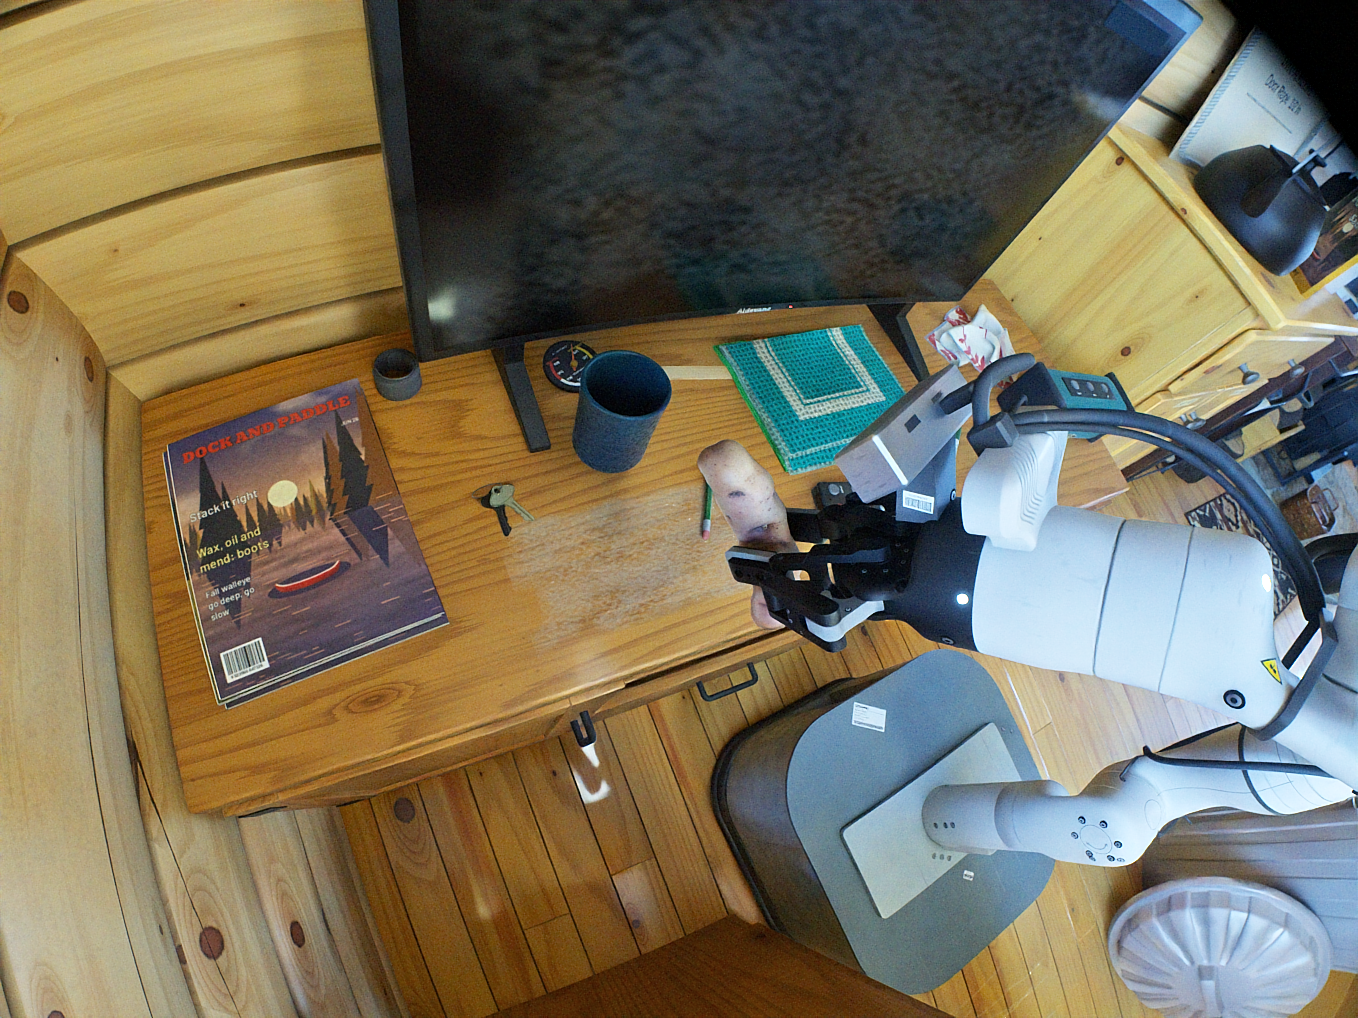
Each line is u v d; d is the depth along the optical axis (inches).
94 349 17.89
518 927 35.40
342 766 17.00
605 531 20.75
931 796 29.30
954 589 8.78
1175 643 6.08
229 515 18.12
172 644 17.07
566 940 35.60
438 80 9.90
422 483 20.21
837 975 23.63
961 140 15.04
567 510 20.77
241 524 18.10
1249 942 27.95
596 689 20.30
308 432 19.51
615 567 20.39
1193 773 15.61
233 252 17.55
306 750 16.90
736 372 23.66
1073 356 29.80
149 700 17.73
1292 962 25.54
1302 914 25.95
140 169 13.19
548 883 36.57
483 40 9.32
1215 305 20.56
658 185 14.73
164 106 11.66
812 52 11.27
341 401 20.10
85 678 13.80
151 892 13.97
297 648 17.23
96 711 13.94
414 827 36.30
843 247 19.55
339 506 18.86
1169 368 24.30
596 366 18.41
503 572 19.68
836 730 30.42
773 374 24.01
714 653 31.59
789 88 12.30
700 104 12.33
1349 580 4.62
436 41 9.02
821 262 20.15
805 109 13.08
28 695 11.40
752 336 25.10
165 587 17.57
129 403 20.97
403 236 13.72
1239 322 19.73
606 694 20.50
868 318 27.15
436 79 9.86
